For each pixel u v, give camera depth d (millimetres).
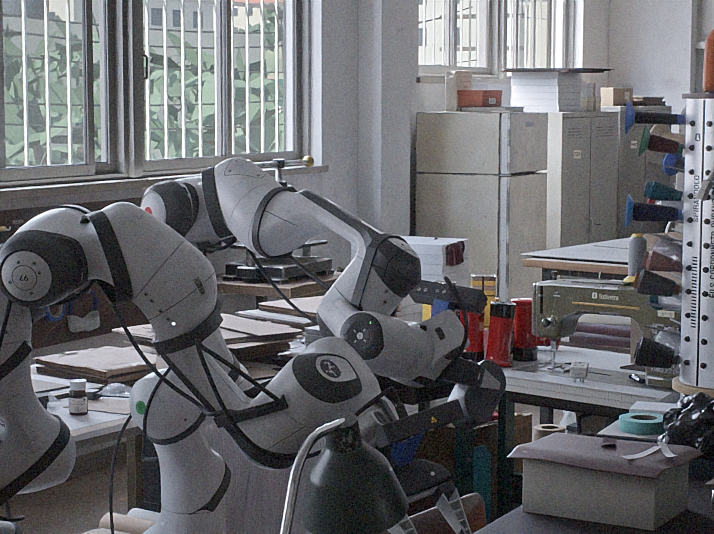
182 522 2695
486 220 8516
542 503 2914
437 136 8607
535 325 4438
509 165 8425
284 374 2122
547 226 9417
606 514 2851
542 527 2827
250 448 2148
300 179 7788
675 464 2833
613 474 2837
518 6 10252
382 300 2349
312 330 4766
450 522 2136
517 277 8600
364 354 2281
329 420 1754
